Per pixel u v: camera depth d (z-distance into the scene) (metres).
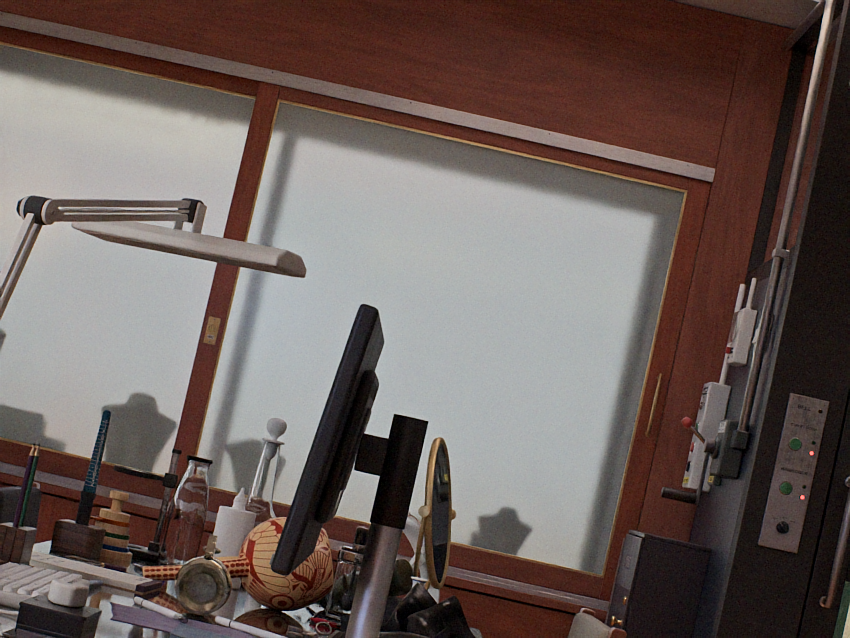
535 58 5.445
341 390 1.979
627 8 5.457
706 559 4.950
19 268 2.186
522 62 5.444
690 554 4.951
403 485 2.198
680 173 5.421
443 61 5.443
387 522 2.193
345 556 3.129
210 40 5.443
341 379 1.980
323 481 2.022
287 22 5.448
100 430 3.235
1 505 3.110
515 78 5.441
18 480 5.339
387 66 5.441
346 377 1.980
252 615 2.869
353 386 1.984
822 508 4.612
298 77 5.433
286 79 5.432
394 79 5.438
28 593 2.279
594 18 5.454
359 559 3.123
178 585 2.656
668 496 4.835
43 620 2.021
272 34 5.445
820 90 6.127
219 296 5.399
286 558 1.967
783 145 5.432
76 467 5.410
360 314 1.985
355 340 1.983
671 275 5.411
